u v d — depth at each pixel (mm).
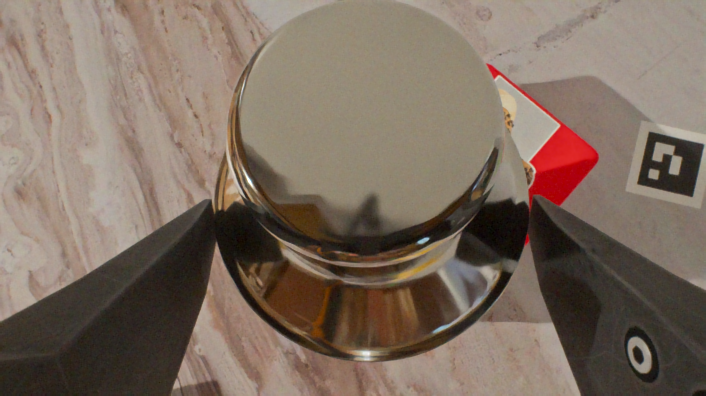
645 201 313
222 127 333
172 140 335
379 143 76
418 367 316
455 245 105
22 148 341
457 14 327
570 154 269
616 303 90
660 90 316
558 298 110
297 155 76
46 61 344
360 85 78
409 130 76
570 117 319
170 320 105
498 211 115
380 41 80
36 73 344
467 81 77
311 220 74
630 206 313
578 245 100
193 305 115
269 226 76
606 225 313
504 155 124
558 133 271
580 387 105
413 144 76
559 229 107
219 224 127
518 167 127
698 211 310
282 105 78
